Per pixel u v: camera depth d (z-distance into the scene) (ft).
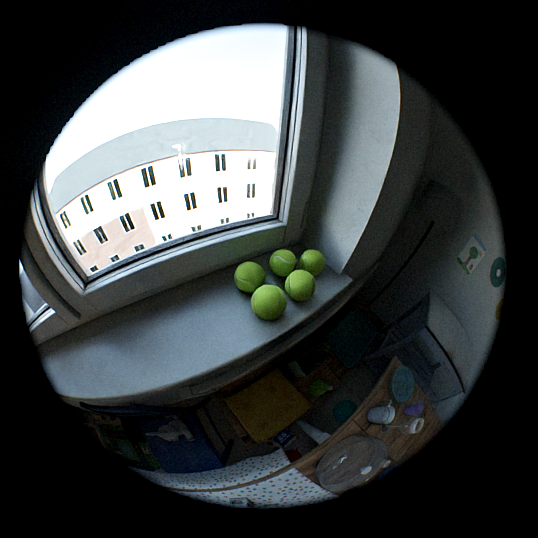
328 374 2.039
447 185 1.047
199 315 0.836
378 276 3.916
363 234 0.897
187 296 0.931
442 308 1.401
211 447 0.948
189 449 0.794
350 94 0.359
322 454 0.545
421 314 1.696
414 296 2.775
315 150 0.755
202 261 0.904
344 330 2.716
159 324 0.740
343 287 1.083
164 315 0.794
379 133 0.420
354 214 0.863
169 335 0.702
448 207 0.949
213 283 1.040
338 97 0.438
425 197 1.422
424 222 2.060
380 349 2.356
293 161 0.780
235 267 1.181
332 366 2.152
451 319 1.144
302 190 0.959
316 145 0.727
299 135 0.634
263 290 0.770
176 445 0.778
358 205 0.807
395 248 3.117
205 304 0.901
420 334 1.364
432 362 1.865
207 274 1.102
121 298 0.654
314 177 1.012
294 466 0.457
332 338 2.592
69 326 0.386
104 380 0.327
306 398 1.731
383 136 0.412
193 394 0.908
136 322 0.707
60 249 0.250
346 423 0.836
